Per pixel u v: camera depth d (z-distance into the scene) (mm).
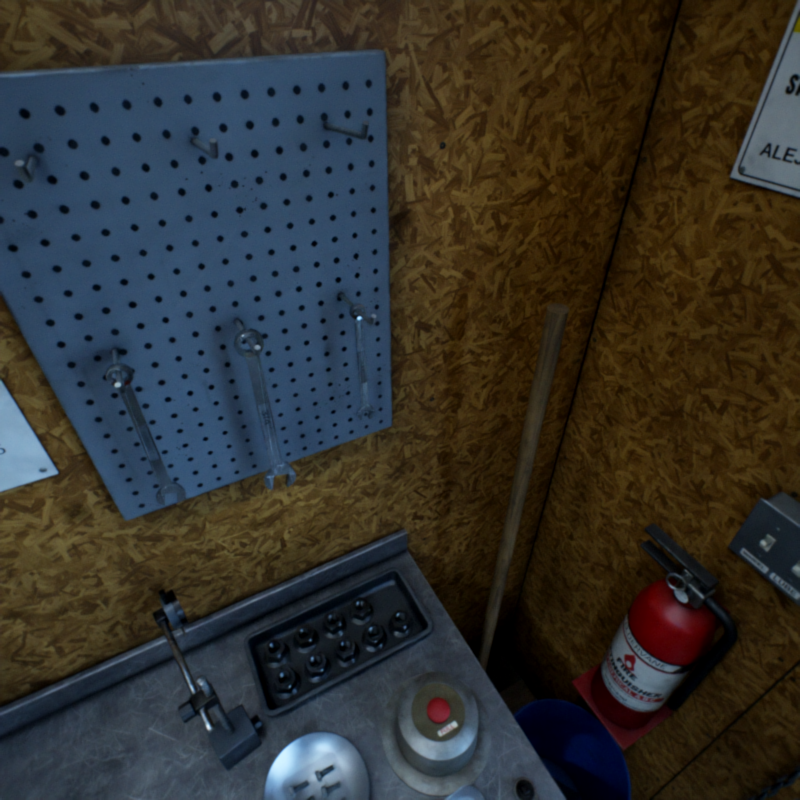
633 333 886
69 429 596
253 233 550
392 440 878
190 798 749
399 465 926
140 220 492
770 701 865
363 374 660
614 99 697
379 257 640
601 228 827
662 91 715
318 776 745
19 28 396
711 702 989
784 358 680
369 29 510
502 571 983
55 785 761
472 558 1274
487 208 699
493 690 861
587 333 970
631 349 901
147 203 487
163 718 829
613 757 1287
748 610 850
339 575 1004
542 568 1398
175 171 483
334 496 889
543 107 652
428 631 908
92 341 534
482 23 558
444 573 1248
